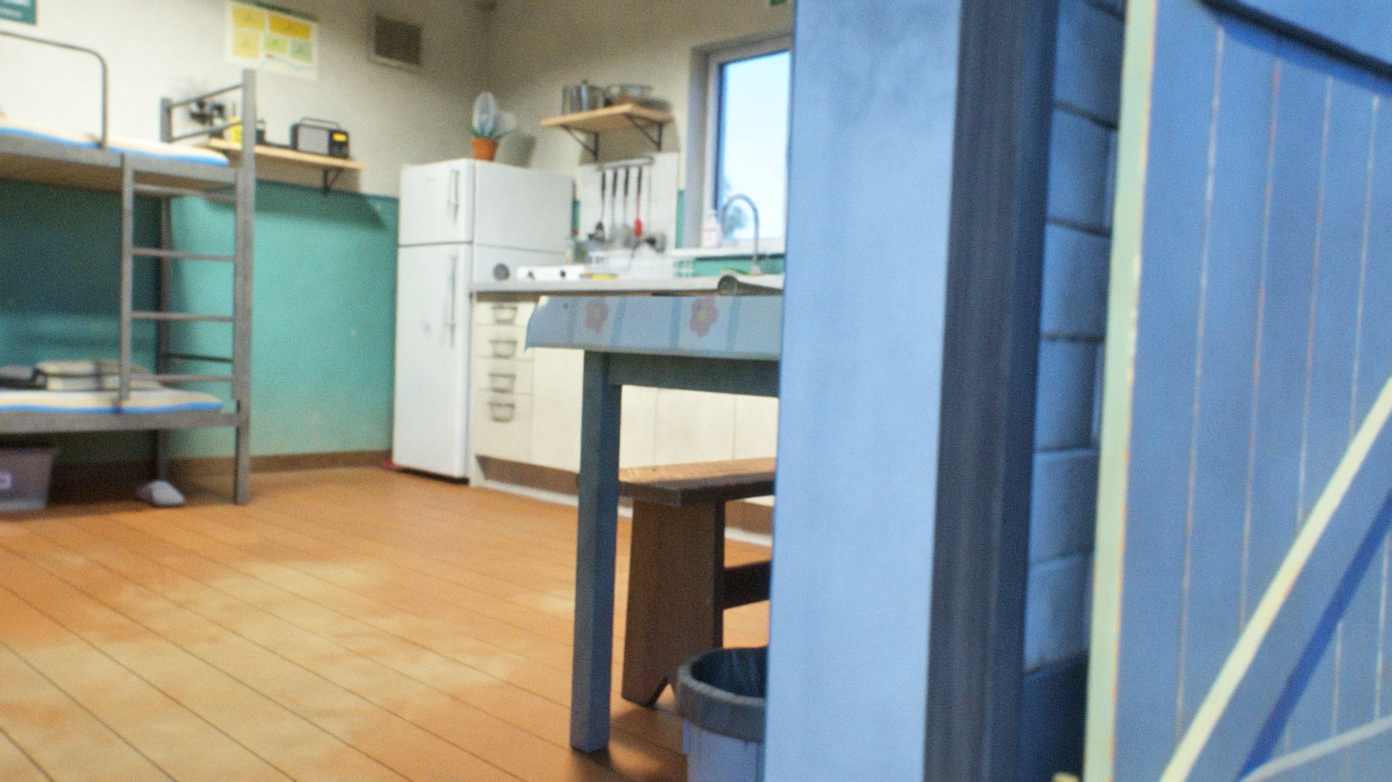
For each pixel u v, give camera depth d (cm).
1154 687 92.7
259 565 314.8
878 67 100.6
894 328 99.4
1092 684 90.7
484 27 581.1
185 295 482.2
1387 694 120.9
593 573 180.5
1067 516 101.4
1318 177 104.7
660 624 203.5
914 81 97.9
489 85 580.3
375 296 545.5
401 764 174.8
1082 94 98.3
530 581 307.0
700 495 186.9
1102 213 102.7
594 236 507.7
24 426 365.4
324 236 525.2
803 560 107.0
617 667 230.1
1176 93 89.4
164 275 470.6
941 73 95.9
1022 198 91.1
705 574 195.7
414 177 513.3
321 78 519.8
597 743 183.1
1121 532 88.7
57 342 448.8
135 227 466.6
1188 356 92.9
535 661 232.0
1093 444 104.7
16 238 436.8
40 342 444.6
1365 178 110.6
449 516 409.9
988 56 92.3
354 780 168.1
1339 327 109.2
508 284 462.6
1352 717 115.9
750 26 449.8
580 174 527.4
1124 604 89.3
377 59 536.7
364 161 537.3
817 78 105.6
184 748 178.6
